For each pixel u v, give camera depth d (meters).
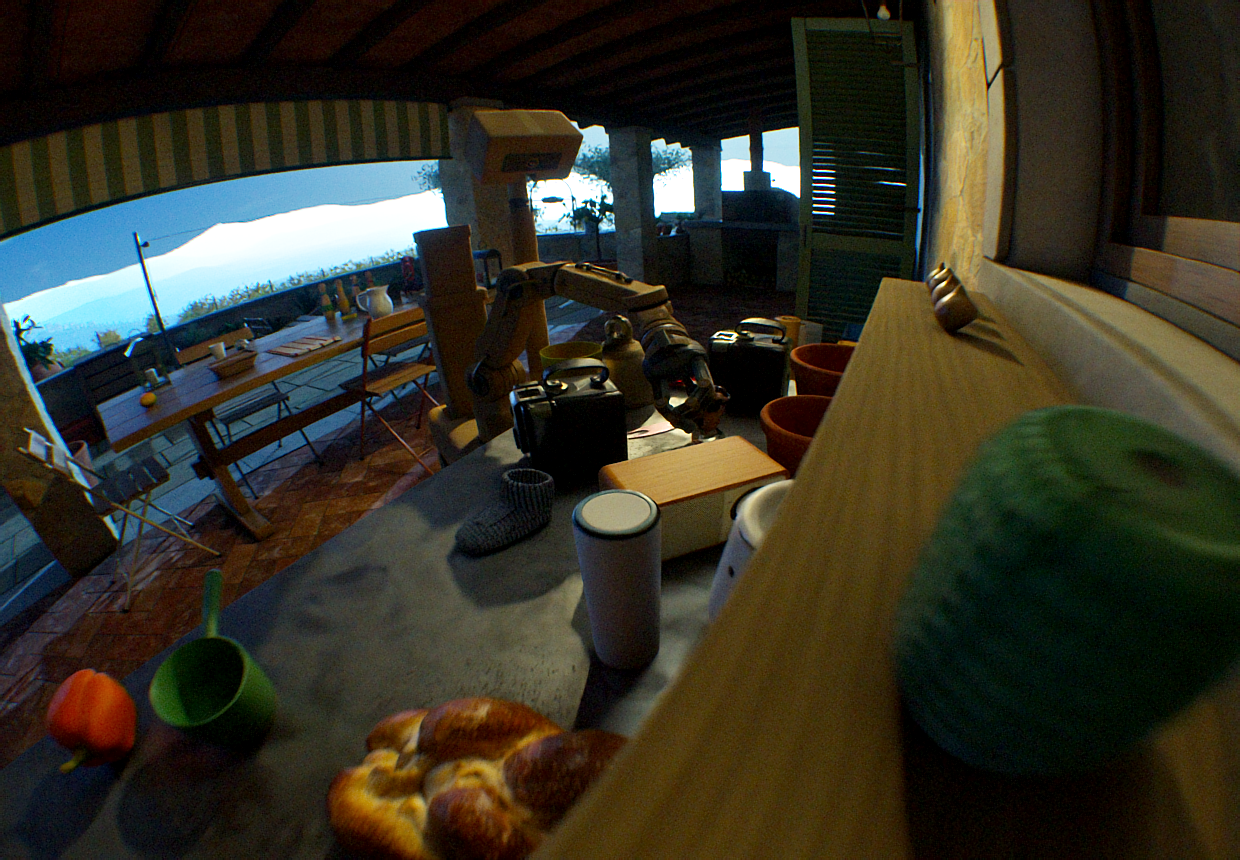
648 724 0.092
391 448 2.423
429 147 2.723
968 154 0.811
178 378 1.613
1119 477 0.050
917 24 1.817
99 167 1.150
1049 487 0.054
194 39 1.051
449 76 2.594
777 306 4.937
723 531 0.426
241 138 1.694
